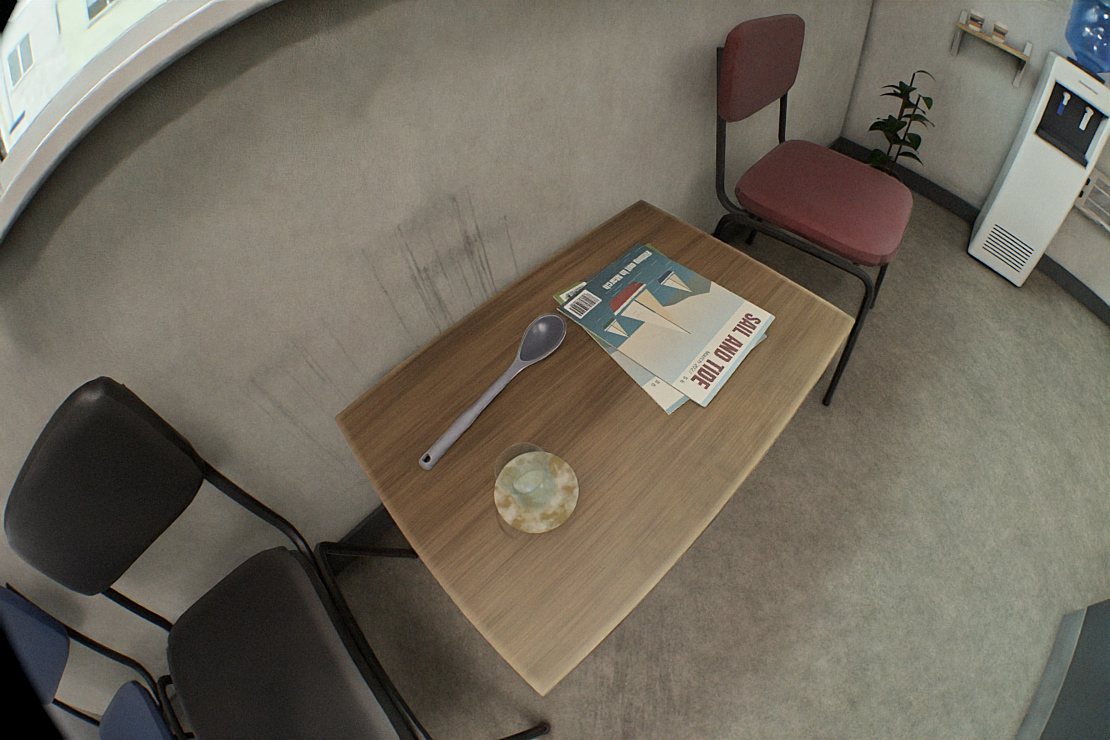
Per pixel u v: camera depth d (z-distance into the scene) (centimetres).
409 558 83.2
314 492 64.8
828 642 73.3
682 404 59.4
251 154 33.5
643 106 82.9
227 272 37.3
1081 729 28.2
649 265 75.8
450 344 65.3
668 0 69.0
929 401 111.6
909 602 76.7
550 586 43.8
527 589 43.4
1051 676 51.3
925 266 150.2
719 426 57.4
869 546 86.7
